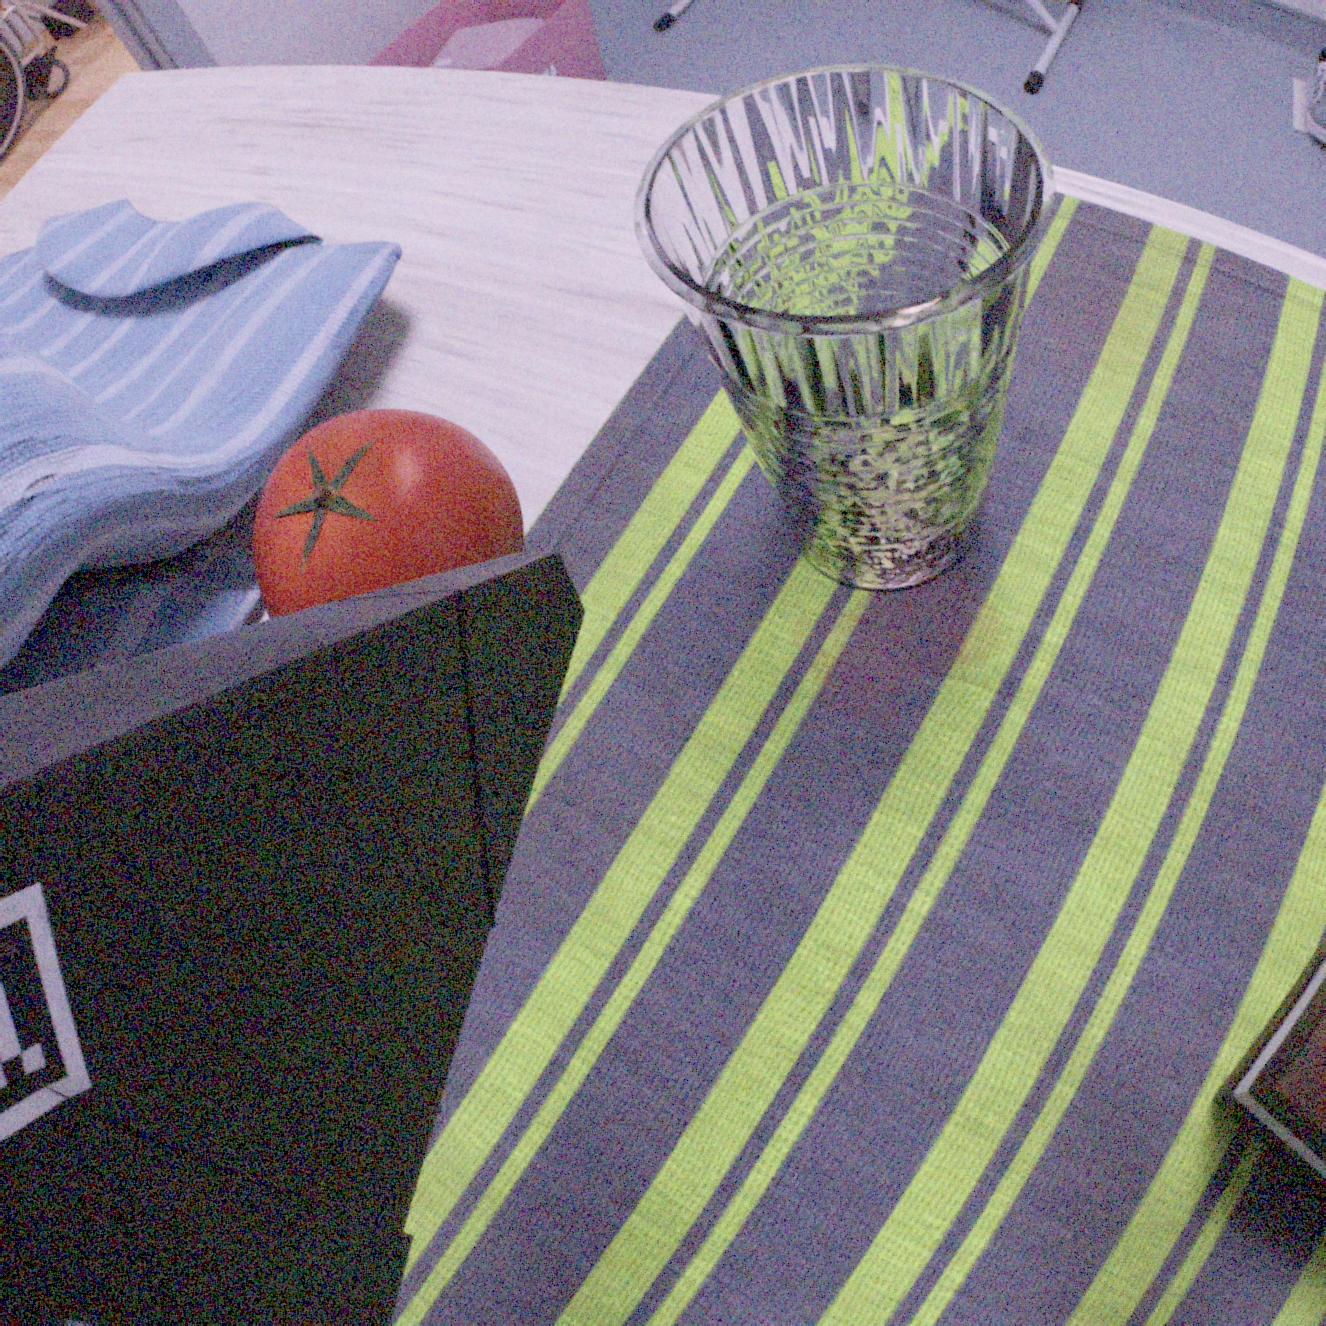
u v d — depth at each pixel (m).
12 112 2.650
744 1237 0.179
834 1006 0.194
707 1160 0.187
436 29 1.815
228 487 0.258
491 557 0.223
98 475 0.228
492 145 0.351
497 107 0.363
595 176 0.326
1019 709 0.210
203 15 1.483
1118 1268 0.156
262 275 0.336
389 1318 0.081
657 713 0.232
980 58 1.627
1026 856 0.197
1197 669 0.202
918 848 0.203
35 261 0.413
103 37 2.973
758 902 0.208
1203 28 1.547
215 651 0.077
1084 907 0.189
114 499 0.231
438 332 0.312
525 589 0.111
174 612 0.272
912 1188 0.175
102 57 2.854
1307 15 1.362
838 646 0.227
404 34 1.765
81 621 0.275
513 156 0.344
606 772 0.229
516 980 0.214
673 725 0.230
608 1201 0.188
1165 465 0.224
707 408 0.266
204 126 0.432
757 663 0.231
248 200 0.384
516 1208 0.192
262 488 0.303
